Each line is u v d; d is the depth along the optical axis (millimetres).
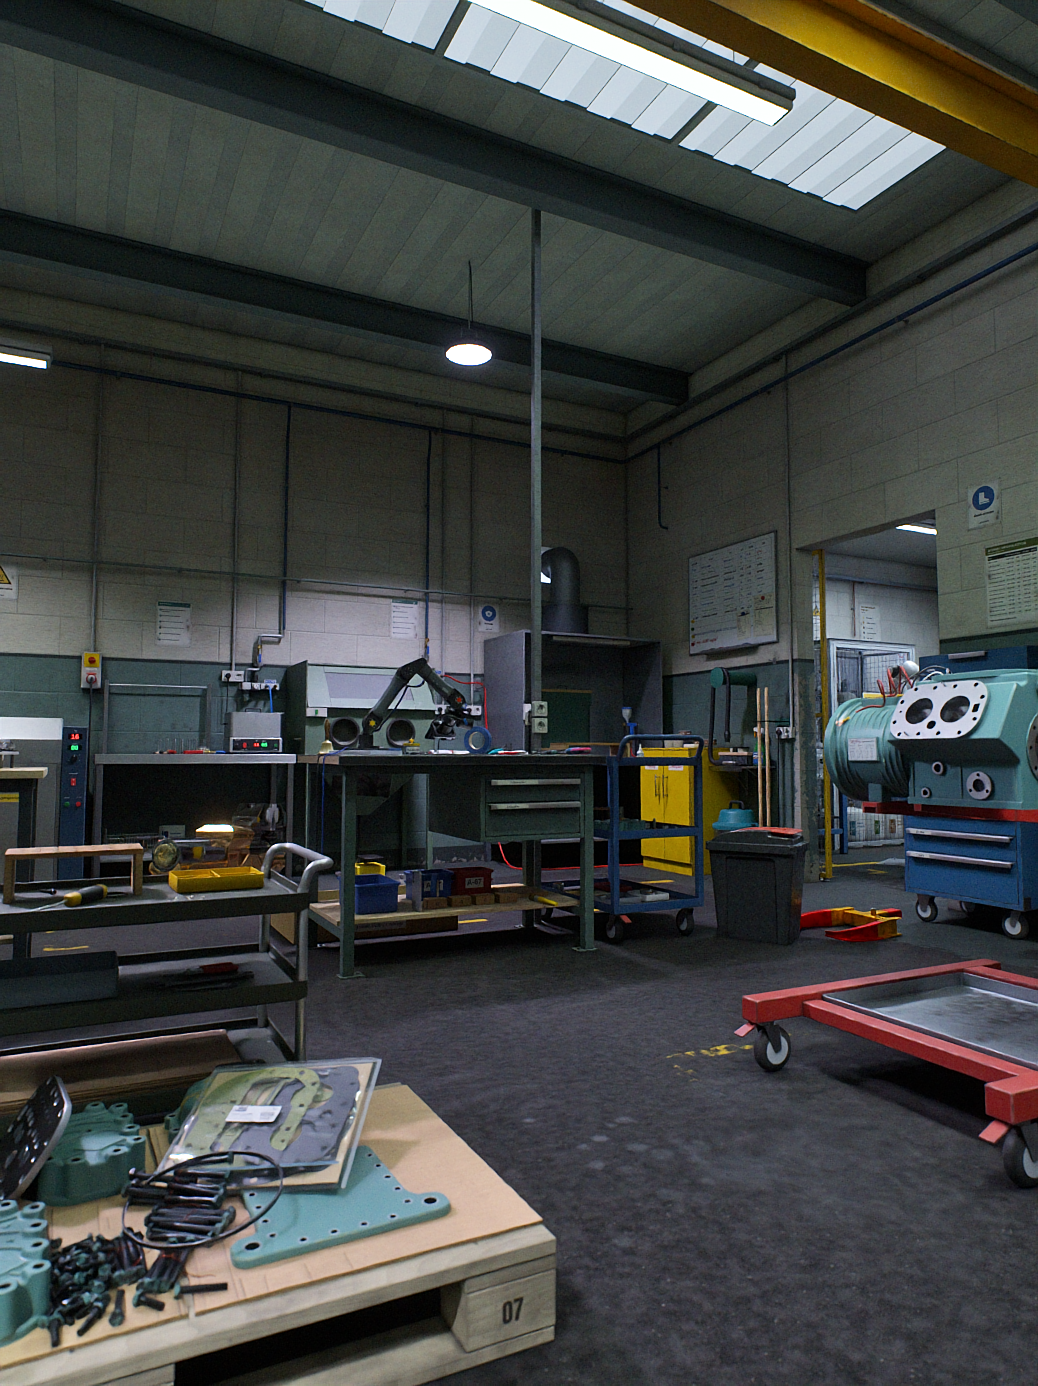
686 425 7195
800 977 3417
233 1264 1227
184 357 6245
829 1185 1771
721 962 3661
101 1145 1467
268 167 4636
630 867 6711
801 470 6032
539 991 3211
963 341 4952
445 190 4824
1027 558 4575
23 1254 1150
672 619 7278
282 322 6305
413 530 7013
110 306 6086
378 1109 1769
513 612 7366
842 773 2482
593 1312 1367
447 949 3897
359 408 6874
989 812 2443
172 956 2229
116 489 6058
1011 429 4679
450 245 5350
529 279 5729
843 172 4622
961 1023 2341
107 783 5921
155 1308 1128
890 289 5327
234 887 2128
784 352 6148
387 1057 2513
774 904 4040
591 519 7767
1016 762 2029
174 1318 1119
